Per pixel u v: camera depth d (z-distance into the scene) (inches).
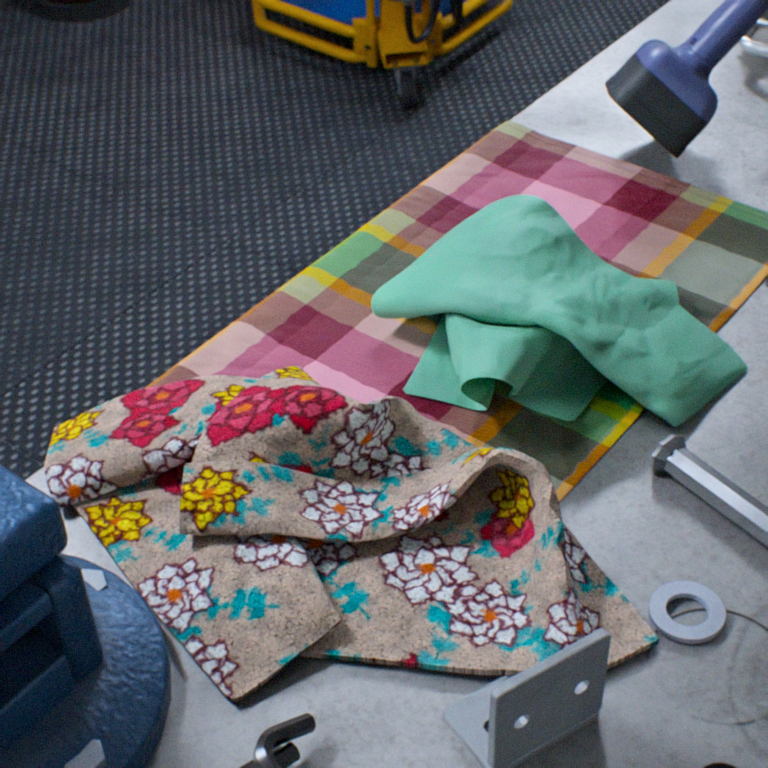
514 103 114.33
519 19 126.16
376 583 26.77
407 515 27.47
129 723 23.81
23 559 22.06
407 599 26.44
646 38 44.53
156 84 118.31
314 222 101.48
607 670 25.32
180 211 103.04
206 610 26.00
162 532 27.91
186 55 122.31
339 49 116.19
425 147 109.26
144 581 26.93
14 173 107.74
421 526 27.40
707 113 36.60
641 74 36.33
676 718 24.48
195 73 119.67
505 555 27.22
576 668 22.96
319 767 23.88
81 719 23.51
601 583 26.72
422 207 37.03
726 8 36.73
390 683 25.21
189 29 126.23
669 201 37.10
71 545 28.04
